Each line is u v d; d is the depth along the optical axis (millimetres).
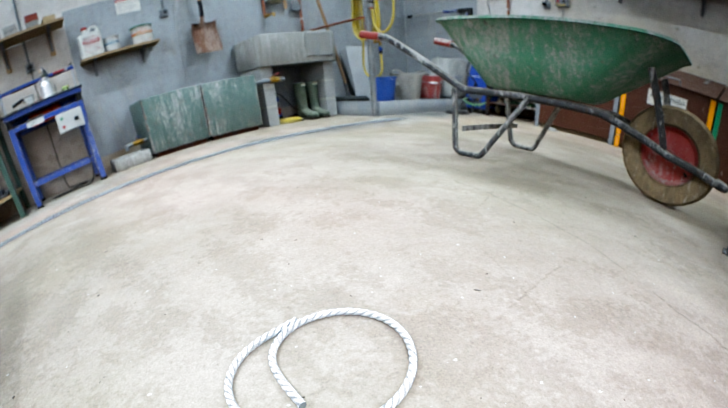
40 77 1531
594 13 1679
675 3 1113
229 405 423
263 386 451
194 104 2288
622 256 645
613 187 1058
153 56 2147
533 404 393
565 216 803
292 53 2404
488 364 443
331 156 1417
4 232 1725
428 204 867
